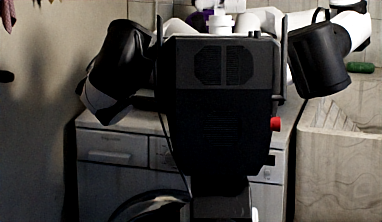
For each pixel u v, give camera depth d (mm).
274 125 1912
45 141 2501
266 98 1861
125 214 2576
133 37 2007
